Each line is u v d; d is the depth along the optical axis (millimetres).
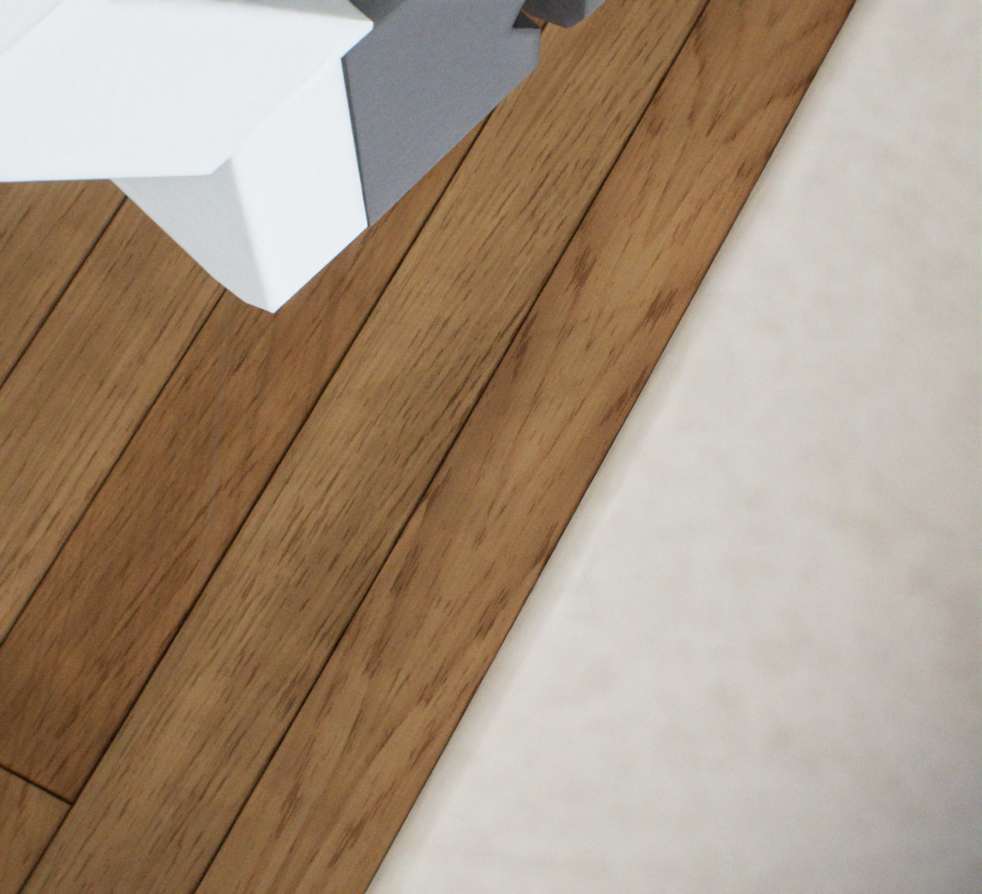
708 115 1150
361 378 1093
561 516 1075
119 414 1080
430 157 101
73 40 70
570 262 1119
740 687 210
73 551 1056
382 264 1113
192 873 1010
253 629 1048
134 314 1097
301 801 1023
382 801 1025
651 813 206
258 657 1044
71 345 1090
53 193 1116
